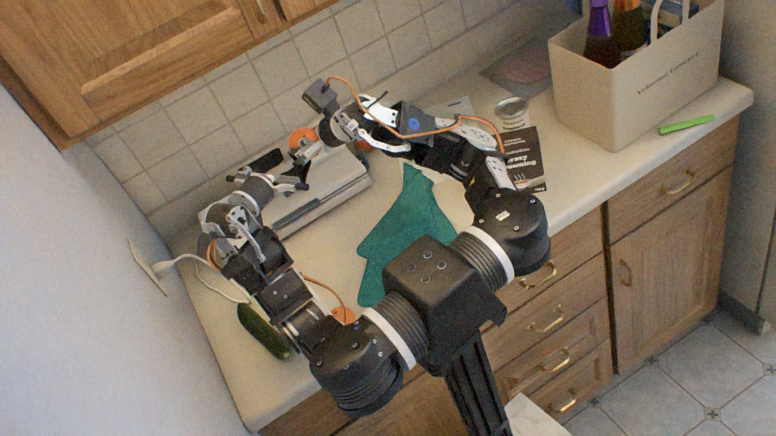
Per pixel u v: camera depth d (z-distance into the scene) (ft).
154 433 2.324
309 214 4.865
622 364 6.069
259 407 3.918
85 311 2.402
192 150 4.990
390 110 3.396
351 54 5.206
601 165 4.486
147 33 3.399
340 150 5.096
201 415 3.096
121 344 2.574
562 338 5.255
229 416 3.670
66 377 1.897
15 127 3.021
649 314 5.790
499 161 3.516
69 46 3.260
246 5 3.555
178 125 4.828
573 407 6.063
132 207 4.776
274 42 4.839
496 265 2.955
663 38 4.142
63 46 3.252
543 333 5.065
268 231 3.492
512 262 2.992
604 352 5.754
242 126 5.085
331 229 4.821
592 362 5.810
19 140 2.951
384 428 4.721
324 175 4.933
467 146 3.610
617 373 6.165
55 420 1.677
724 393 6.193
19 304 1.891
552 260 4.564
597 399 6.499
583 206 4.326
